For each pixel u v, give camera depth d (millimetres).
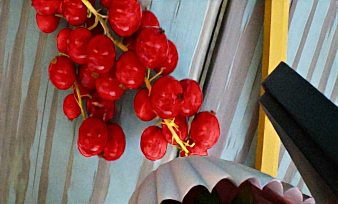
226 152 129
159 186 56
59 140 144
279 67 60
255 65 120
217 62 123
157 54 102
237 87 123
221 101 125
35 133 146
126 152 138
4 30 140
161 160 135
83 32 113
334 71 114
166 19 124
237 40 120
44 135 145
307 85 52
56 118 142
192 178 53
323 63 115
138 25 107
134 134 135
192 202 81
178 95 101
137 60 108
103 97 116
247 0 116
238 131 126
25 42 139
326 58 114
